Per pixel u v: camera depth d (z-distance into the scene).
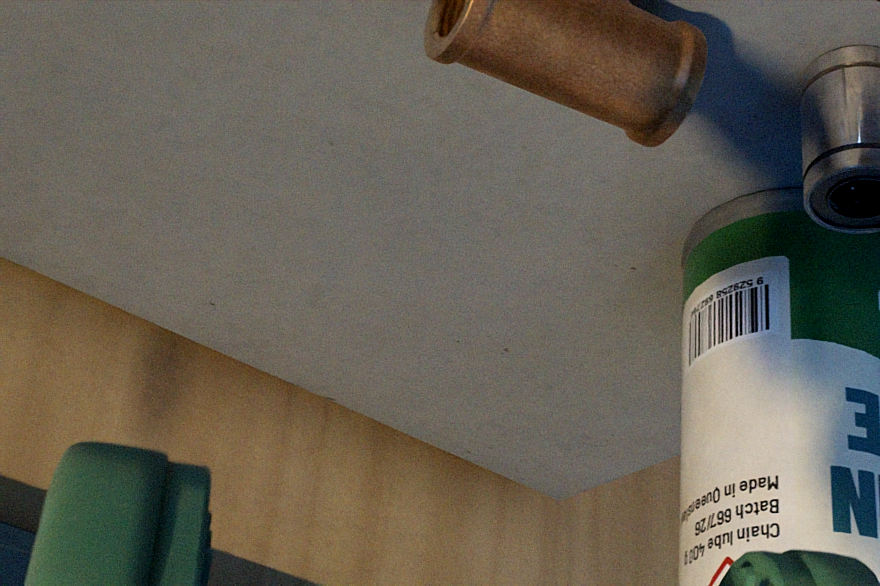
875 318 0.406
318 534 0.540
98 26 0.373
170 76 0.389
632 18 0.326
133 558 0.099
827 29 0.365
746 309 0.406
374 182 0.426
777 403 0.388
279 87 0.391
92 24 0.373
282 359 0.516
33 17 0.371
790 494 0.375
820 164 0.357
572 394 0.531
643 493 0.677
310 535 0.538
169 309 0.490
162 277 0.473
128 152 0.418
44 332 0.488
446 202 0.433
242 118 0.403
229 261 0.464
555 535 0.627
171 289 0.479
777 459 0.380
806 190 0.361
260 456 0.533
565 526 0.634
